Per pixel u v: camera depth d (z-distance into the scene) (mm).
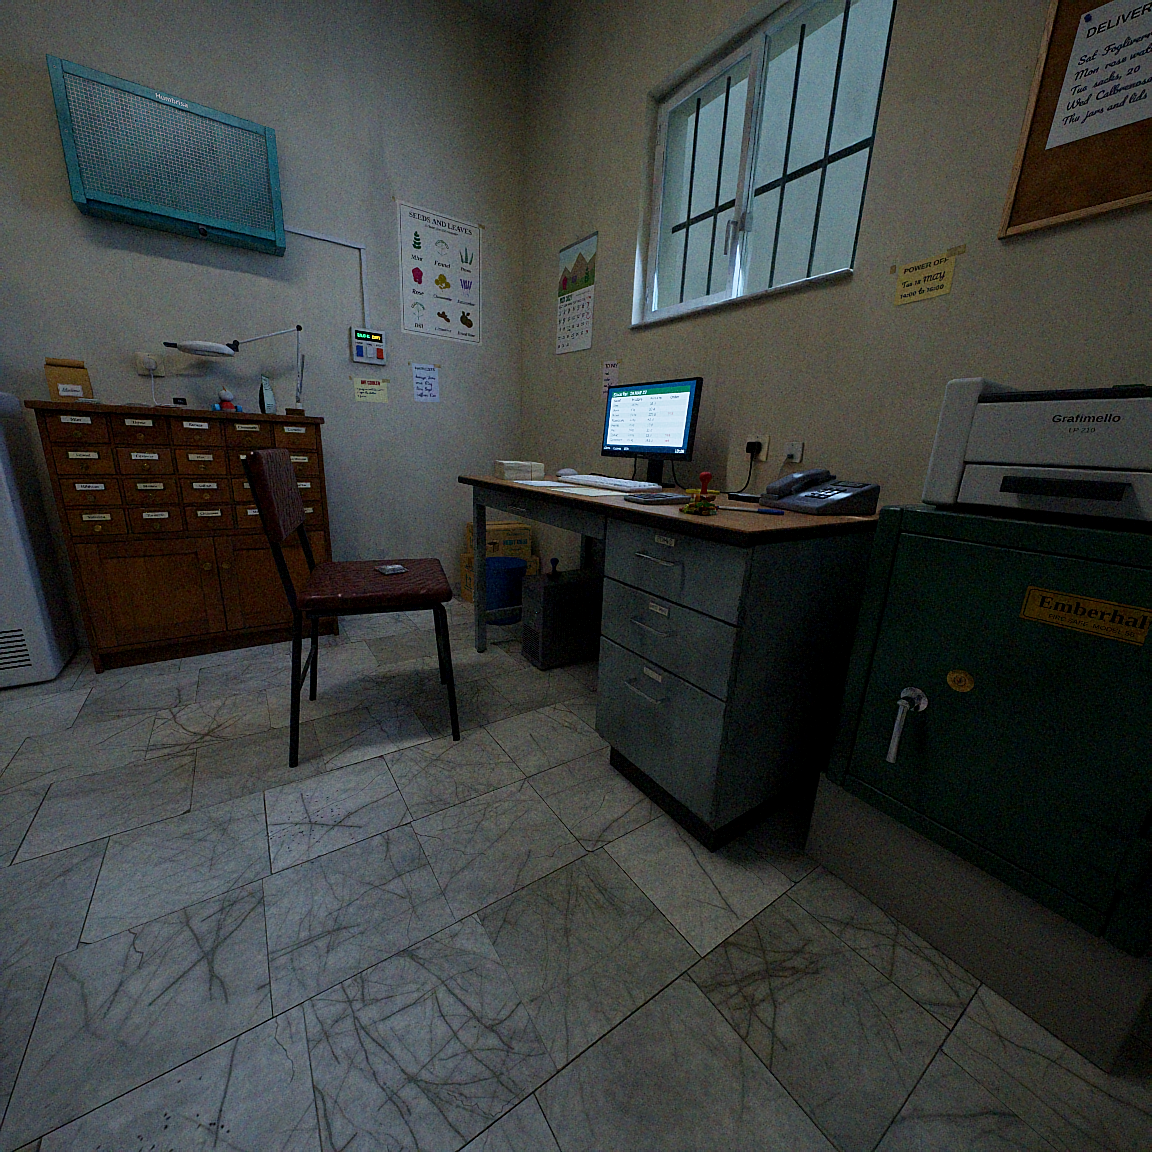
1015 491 728
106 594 1744
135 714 1544
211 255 1928
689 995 815
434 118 2239
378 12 2034
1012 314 1037
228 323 2007
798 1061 731
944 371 1147
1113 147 885
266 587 2028
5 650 1613
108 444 1654
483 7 2210
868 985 842
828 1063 730
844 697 978
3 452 1537
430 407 2538
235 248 1963
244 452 1871
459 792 1266
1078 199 929
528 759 1412
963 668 806
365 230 2194
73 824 1106
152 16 1691
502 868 1045
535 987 817
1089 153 911
